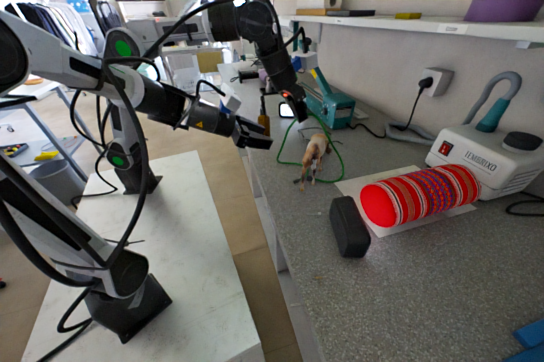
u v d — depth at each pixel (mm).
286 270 1197
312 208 549
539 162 481
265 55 405
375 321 349
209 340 349
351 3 1099
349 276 408
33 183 200
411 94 868
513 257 431
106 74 243
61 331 289
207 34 383
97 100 432
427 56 775
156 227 535
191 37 390
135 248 488
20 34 179
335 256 442
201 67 3460
